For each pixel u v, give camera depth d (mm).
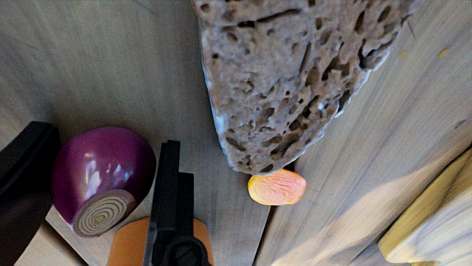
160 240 71
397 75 105
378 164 153
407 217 212
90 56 77
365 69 83
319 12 67
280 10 65
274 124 94
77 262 174
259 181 128
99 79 82
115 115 93
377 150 142
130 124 98
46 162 83
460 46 101
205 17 63
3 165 69
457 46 101
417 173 172
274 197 143
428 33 94
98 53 77
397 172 165
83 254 164
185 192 89
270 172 108
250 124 92
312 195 165
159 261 69
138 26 73
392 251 240
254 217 172
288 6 64
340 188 166
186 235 71
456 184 166
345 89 90
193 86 91
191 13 74
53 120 90
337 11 68
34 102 84
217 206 153
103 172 78
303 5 65
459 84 116
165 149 93
